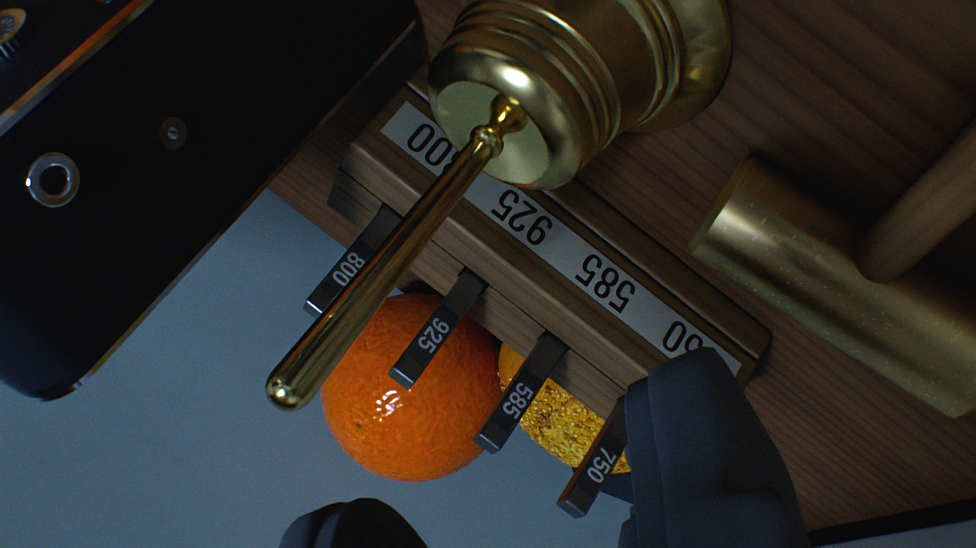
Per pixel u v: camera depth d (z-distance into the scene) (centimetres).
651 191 29.4
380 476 43.3
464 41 22.0
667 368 10.9
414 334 38.1
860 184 24.6
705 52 23.4
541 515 45.0
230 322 43.5
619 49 22.2
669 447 9.9
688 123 26.4
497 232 29.4
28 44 22.7
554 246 29.7
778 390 33.5
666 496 9.5
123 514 39.6
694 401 10.3
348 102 35.1
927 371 23.9
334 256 46.1
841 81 22.6
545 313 30.0
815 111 23.7
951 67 20.8
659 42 22.7
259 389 43.0
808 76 23.1
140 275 23.4
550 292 29.2
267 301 44.4
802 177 25.6
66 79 21.0
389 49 28.4
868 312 23.9
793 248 24.1
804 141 24.6
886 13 20.7
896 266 23.1
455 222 29.1
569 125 21.8
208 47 23.5
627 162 29.0
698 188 28.1
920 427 30.7
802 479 37.1
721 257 24.9
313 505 42.0
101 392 40.9
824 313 24.4
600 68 22.1
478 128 22.6
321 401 43.6
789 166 25.5
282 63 25.3
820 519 38.6
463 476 44.4
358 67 27.6
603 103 22.3
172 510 40.2
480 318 32.7
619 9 22.2
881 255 23.0
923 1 20.1
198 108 23.6
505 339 32.8
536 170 23.1
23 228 20.8
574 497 29.3
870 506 35.8
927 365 23.9
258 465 41.9
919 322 23.7
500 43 21.6
